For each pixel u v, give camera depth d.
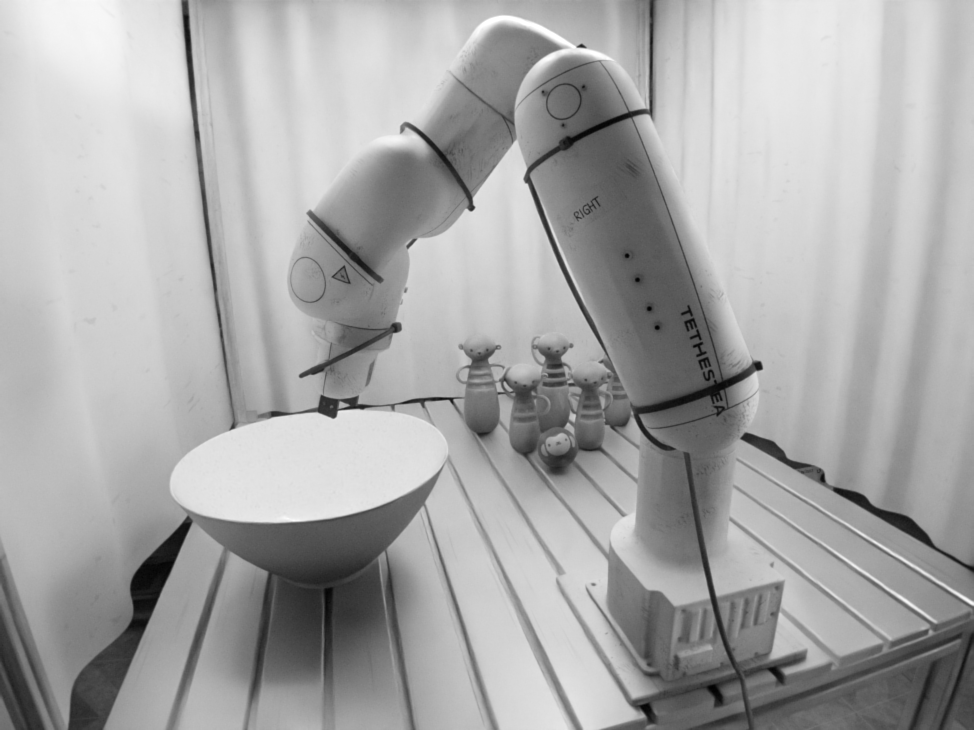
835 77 0.696
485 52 0.418
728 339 0.329
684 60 1.018
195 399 0.921
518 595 0.568
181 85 0.878
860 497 2.292
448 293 1.143
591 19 1.082
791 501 0.722
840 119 0.703
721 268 0.982
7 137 0.392
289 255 1.077
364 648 0.500
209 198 0.975
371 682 0.461
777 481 0.780
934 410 0.619
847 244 0.724
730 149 0.927
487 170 0.471
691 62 0.989
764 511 0.703
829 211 0.739
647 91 1.107
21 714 0.303
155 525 0.660
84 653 0.471
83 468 0.477
